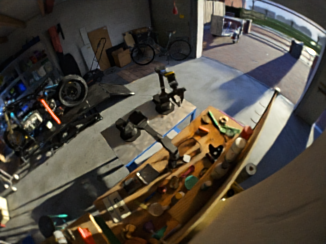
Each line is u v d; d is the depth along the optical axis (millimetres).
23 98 1517
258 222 114
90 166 1945
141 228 725
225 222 221
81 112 2208
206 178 620
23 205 1354
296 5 777
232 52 4246
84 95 2305
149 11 3799
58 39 2405
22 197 1458
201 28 3214
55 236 545
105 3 2728
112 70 3851
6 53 1499
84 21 2713
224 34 4656
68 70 3193
